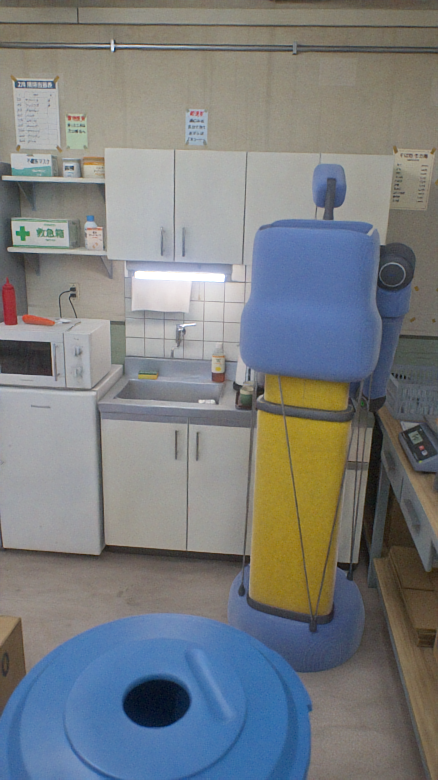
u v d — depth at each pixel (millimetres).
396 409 2498
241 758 1015
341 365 1822
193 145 2718
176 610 2511
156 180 2494
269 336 1867
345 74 2578
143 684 1417
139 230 2562
